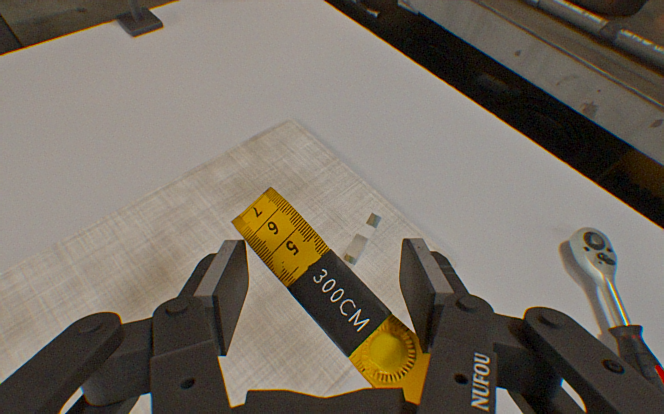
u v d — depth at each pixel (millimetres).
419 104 616
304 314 398
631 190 797
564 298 445
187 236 435
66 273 397
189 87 582
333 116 579
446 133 584
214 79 598
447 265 120
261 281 414
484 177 540
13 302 375
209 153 513
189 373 66
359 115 586
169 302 93
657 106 495
